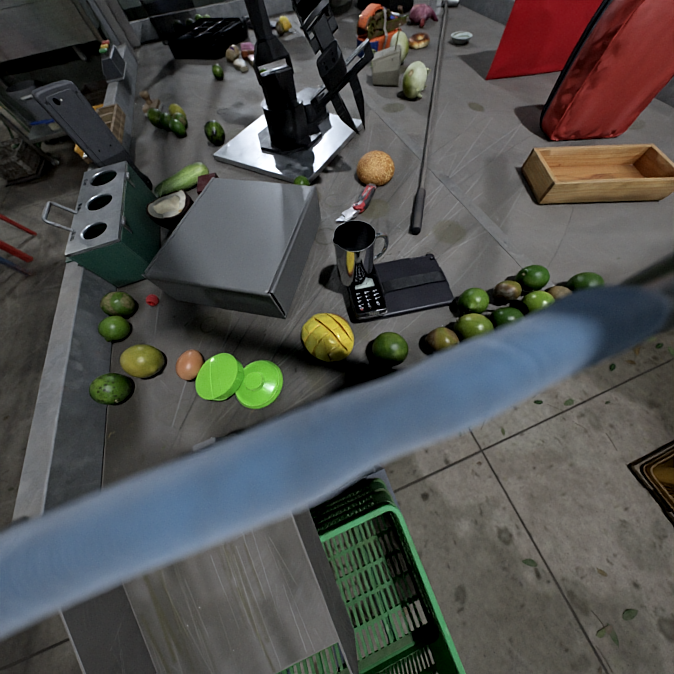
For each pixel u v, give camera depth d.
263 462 0.051
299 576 0.337
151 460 0.346
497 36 0.994
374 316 0.406
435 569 0.797
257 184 0.487
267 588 0.332
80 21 1.569
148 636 0.314
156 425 0.367
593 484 0.874
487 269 0.462
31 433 0.303
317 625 0.337
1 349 1.283
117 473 0.340
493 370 0.058
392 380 0.063
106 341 0.425
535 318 0.070
